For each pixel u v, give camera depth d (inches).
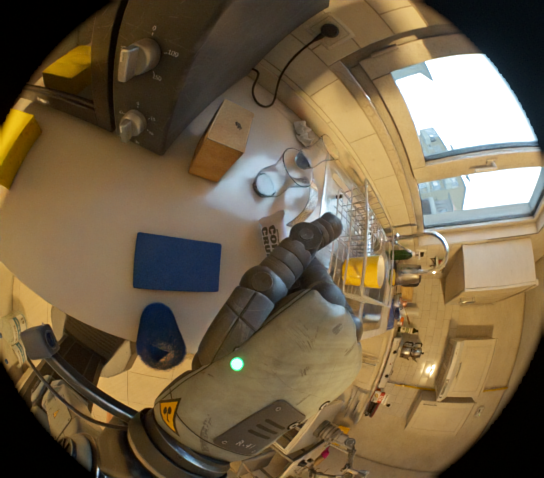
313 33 5.39
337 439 23.32
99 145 4.58
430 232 20.53
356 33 4.08
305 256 3.81
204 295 8.11
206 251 7.87
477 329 21.90
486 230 15.59
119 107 3.18
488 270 13.92
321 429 29.00
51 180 2.81
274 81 11.26
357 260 14.14
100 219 5.05
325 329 2.40
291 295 3.21
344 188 19.32
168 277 6.61
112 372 16.17
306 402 2.08
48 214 2.91
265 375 2.00
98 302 4.65
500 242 11.33
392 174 18.45
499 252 11.39
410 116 10.79
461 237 22.50
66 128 2.69
